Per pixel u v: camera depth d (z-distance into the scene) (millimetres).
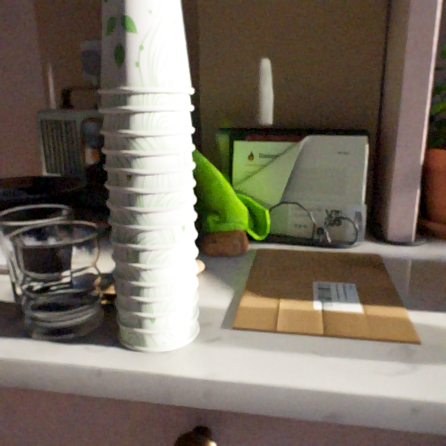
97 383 383
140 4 331
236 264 618
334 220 676
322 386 352
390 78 736
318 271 581
